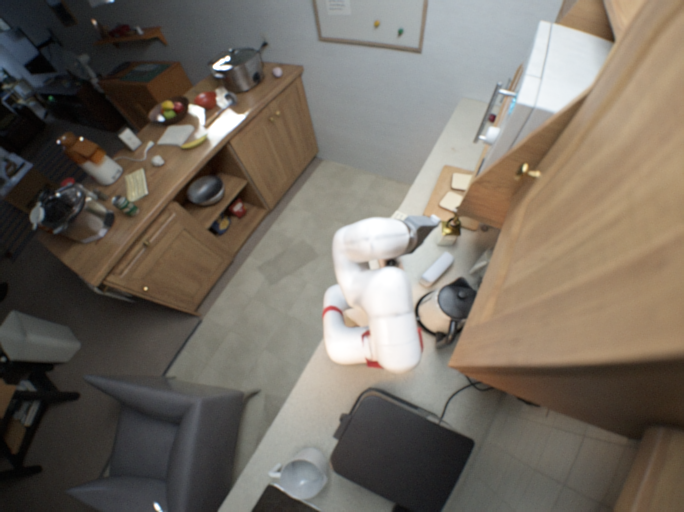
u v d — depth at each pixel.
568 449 0.432
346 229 0.464
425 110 1.590
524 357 0.204
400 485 0.464
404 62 1.366
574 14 0.503
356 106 1.793
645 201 0.139
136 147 1.454
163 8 1.548
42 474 1.501
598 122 0.258
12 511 1.366
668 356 0.086
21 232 2.638
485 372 0.309
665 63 0.135
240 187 1.789
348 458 0.495
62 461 1.557
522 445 0.573
